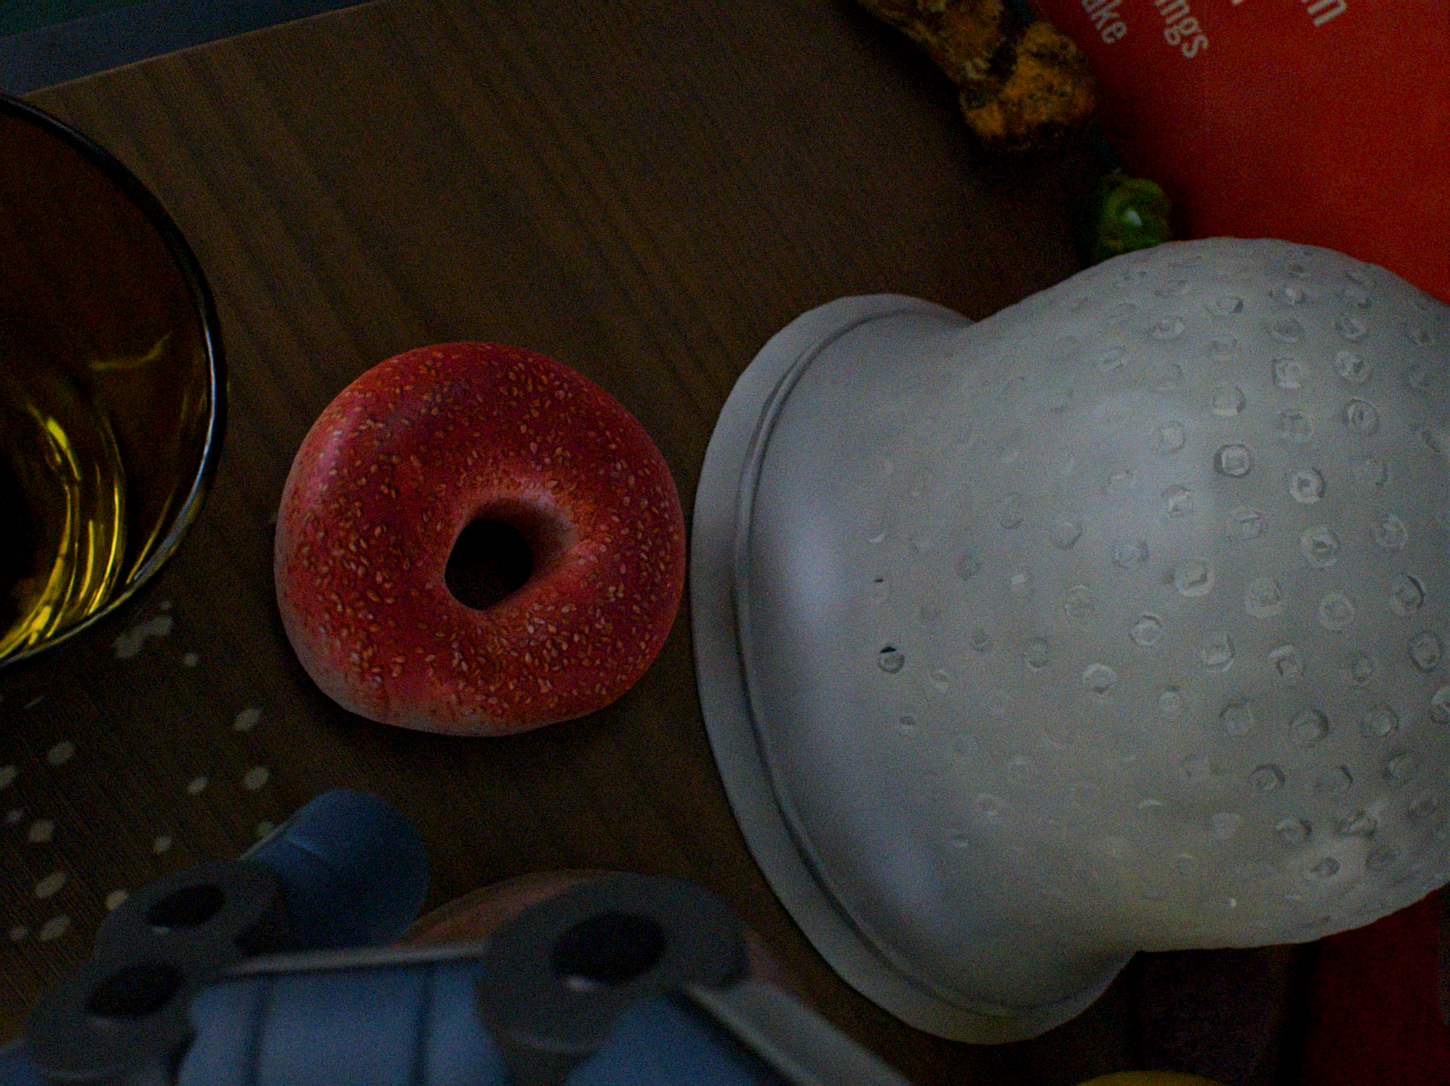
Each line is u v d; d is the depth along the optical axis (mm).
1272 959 439
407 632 215
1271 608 211
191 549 212
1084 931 274
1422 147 421
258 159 243
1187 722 221
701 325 319
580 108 311
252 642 216
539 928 72
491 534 258
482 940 75
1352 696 209
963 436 267
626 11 335
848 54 407
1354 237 455
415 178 269
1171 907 248
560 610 236
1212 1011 357
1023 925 282
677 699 279
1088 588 230
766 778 280
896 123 414
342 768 221
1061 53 409
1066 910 268
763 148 359
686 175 332
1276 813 220
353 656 210
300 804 213
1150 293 252
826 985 285
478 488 234
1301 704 211
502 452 235
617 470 250
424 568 221
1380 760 212
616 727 266
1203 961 365
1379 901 237
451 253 271
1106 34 475
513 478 238
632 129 322
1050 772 244
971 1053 312
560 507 245
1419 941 503
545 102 303
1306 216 463
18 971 173
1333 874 227
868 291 373
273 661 218
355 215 256
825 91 390
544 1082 62
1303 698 211
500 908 215
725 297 328
